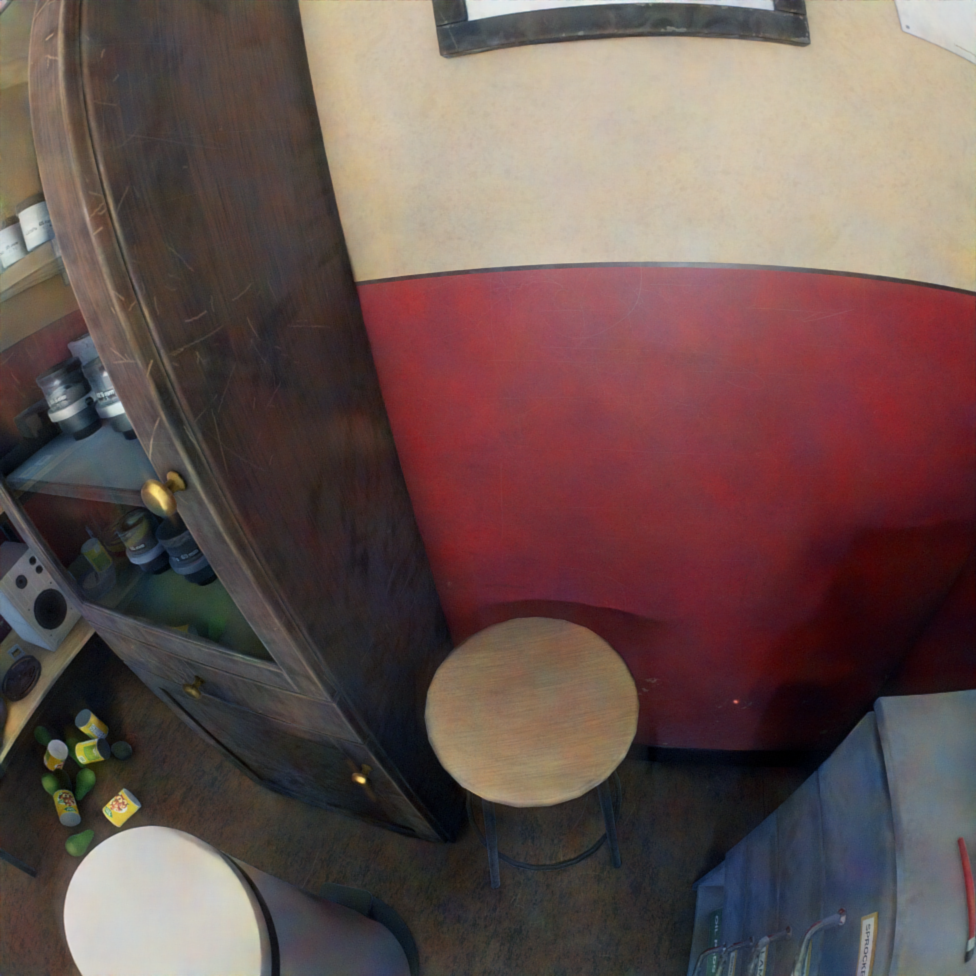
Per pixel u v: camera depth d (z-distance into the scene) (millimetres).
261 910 426
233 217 357
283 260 429
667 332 511
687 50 333
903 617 662
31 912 655
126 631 644
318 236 478
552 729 617
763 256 434
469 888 924
